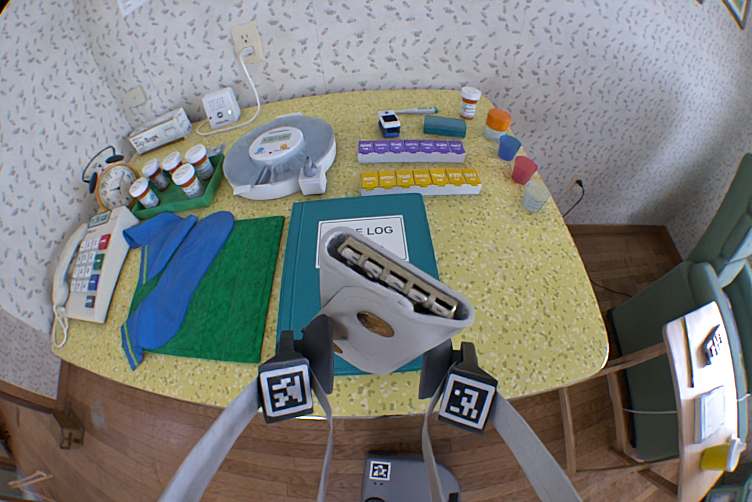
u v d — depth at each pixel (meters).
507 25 0.448
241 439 0.805
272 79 0.569
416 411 0.253
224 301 0.316
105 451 0.638
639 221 1.177
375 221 0.339
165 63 0.434
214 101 0.512
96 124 0.409
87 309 0.273
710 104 0.389
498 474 0.726
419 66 0.573
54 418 0.512
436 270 0.301
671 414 0.464
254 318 0.304
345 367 0.249
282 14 0.418
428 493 0.602
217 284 0.328
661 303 0.617
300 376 0.089
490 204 0.395
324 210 0.351
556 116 0.676
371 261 0.086
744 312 0.399
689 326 0.331
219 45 0.447
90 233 0.330
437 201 0.399
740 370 0.232
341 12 0.436
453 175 0.394
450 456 0.782
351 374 0.273
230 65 0.505
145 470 0.651
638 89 0.503
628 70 0.459
